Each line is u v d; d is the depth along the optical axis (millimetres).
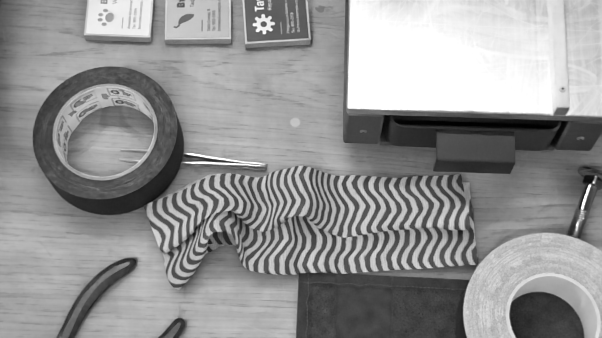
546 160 997
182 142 980
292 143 998
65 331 925
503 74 936
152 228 957
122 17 1029
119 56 1024
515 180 990
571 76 937
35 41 1028
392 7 956
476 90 931
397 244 962
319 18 1042
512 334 894
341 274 953
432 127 939
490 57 941
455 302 946
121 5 1033
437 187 976
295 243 948
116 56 1024
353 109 924
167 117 958
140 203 961
